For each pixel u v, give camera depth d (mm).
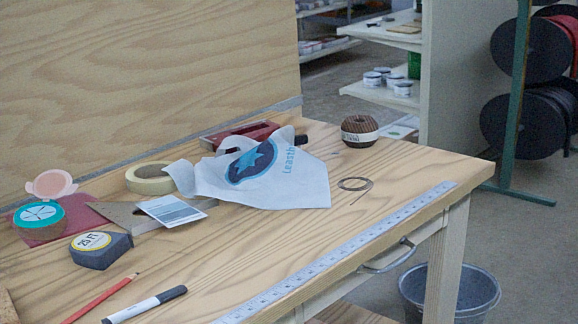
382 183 1314
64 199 1309
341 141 1521
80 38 1286
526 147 2803
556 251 2428
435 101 2735
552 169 3081
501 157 3235
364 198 1259
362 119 1479
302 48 4627
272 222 1191
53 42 1246
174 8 1427
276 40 1697
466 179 1311
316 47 4720
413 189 1283
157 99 1486
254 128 1577
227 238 1146
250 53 1647
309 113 3930
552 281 2251
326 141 1525
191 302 976
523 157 2837
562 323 2032
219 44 1561
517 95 2599
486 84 3041
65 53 1274
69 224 1212
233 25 1571
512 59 2644
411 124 3213
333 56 5077
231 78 1630
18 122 1252
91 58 1322
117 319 925
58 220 1135
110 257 1067
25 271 1069
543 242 2493
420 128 2789
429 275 1496
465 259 2420
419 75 3012
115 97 1400
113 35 1340
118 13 1329
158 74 1462
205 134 1632
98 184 1369
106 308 968
